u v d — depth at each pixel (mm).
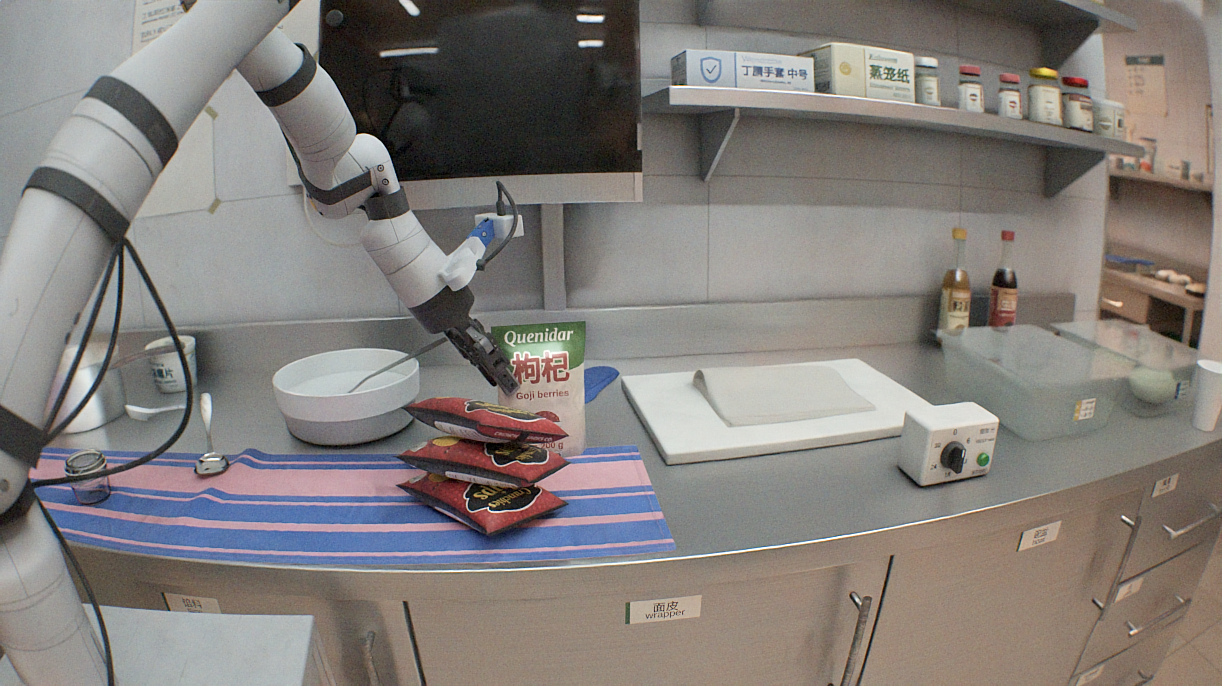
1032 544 781
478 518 706
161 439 951
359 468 892
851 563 742
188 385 442
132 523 693
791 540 709
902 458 839
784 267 1376
